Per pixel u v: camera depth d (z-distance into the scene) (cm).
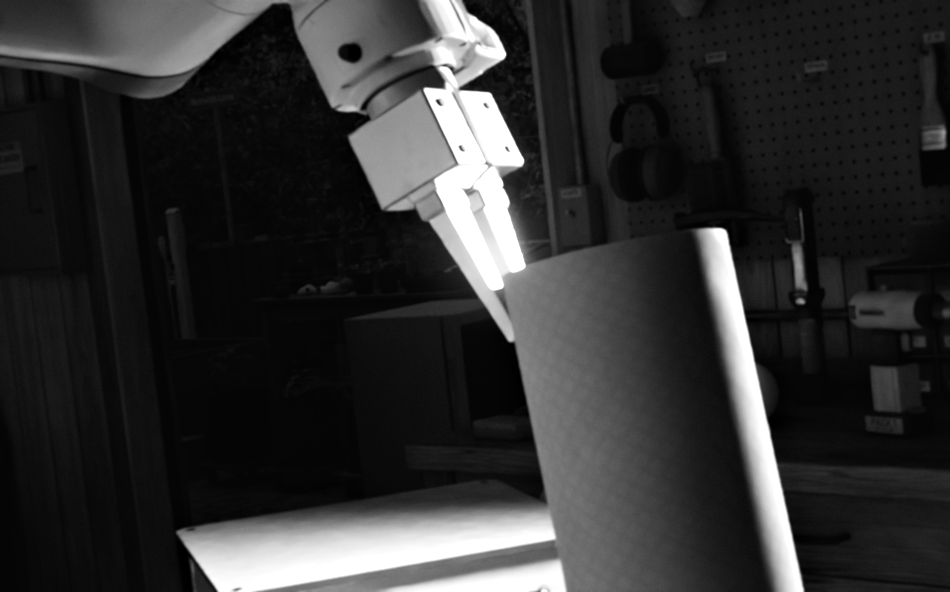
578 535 90.7
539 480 266.9
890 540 225.7
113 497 458.3
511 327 97.0
